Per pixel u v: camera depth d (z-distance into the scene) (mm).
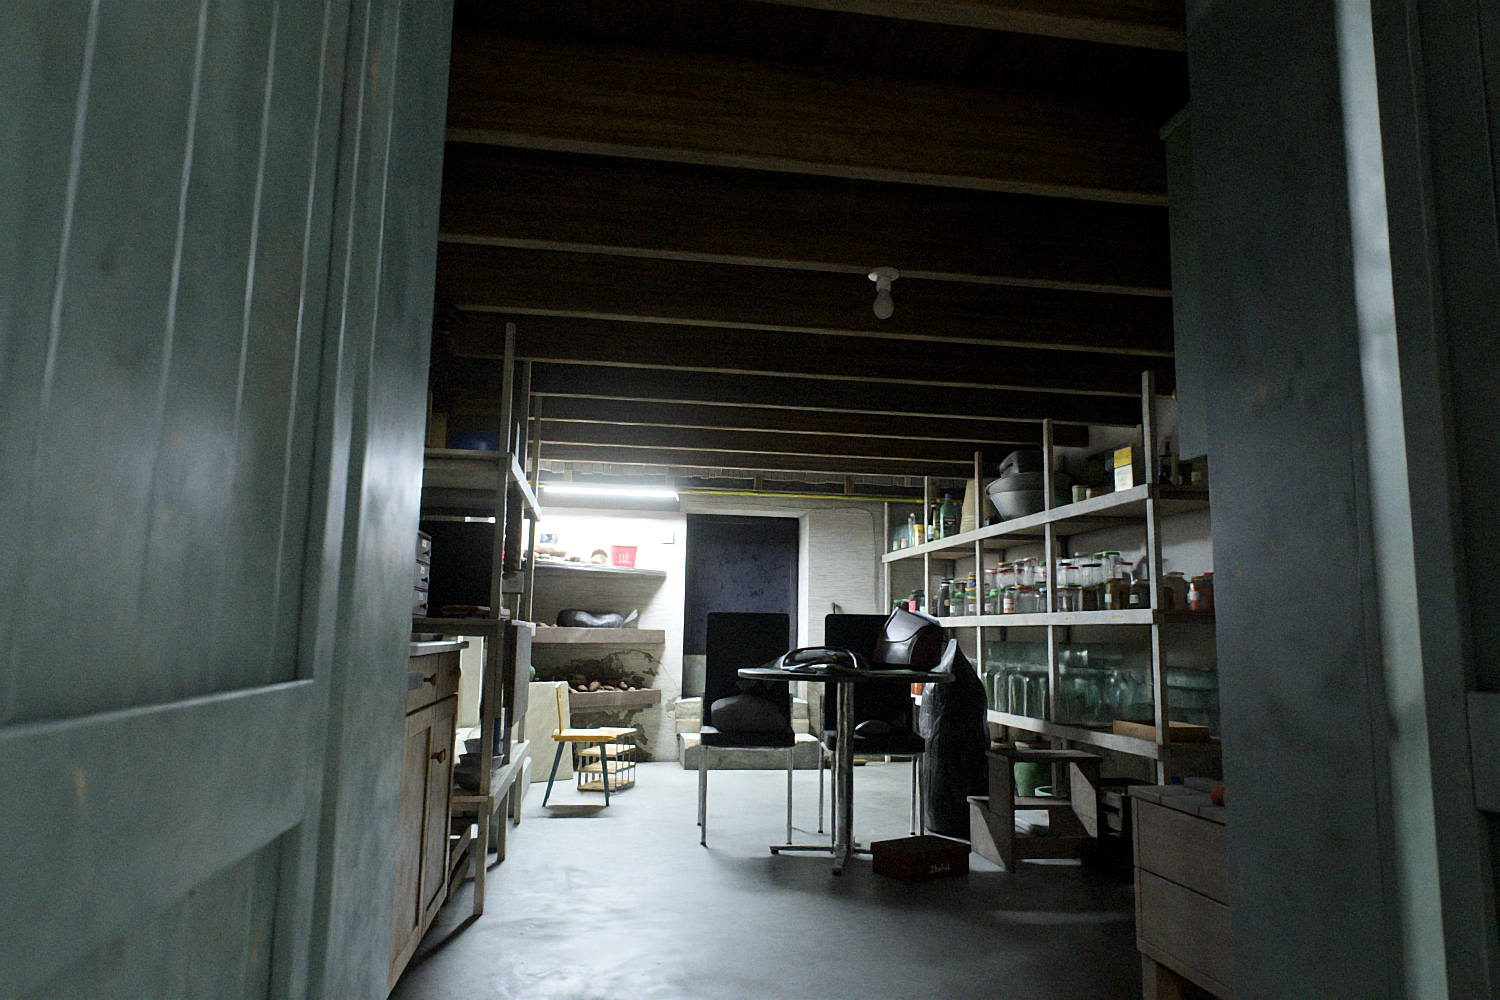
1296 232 1188
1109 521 4584
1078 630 5321
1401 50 1043
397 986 2437
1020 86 2281
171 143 525
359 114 846
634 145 2114
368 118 872
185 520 562
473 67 2078
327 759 858
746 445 5607
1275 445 1210
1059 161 2269
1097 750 5069
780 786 5770
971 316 3444
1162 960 1625
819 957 2715
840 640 4530
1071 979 2576
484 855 3085
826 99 2197
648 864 3768
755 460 6199
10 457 395
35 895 397
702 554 7326
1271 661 1202
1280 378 1206
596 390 4366
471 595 4157
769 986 2484
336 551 824
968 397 4642
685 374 4440
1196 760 4232
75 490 444
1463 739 935
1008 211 2877
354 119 844
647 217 2700
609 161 2685
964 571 7030
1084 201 2873
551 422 5449
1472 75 973
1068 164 2272
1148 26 1677
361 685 918
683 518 7012
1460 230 980
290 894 753
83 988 469
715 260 2756
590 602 6828
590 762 6673
